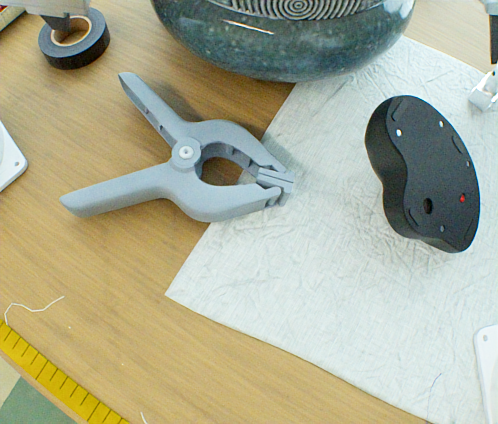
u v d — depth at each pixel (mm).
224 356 262
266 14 252
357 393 253
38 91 341
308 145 320
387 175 266
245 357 262
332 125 327
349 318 271
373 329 268
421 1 390
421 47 362
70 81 344
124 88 323
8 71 351
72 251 287
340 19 257
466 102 340
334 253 288
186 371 258
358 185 307
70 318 269
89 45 335
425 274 282
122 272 282
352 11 253
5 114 332
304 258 286
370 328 268
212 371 258
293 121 327
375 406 249
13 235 291
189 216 286
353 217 298
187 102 335
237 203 270
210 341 265
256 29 258
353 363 259
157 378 256
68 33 364
